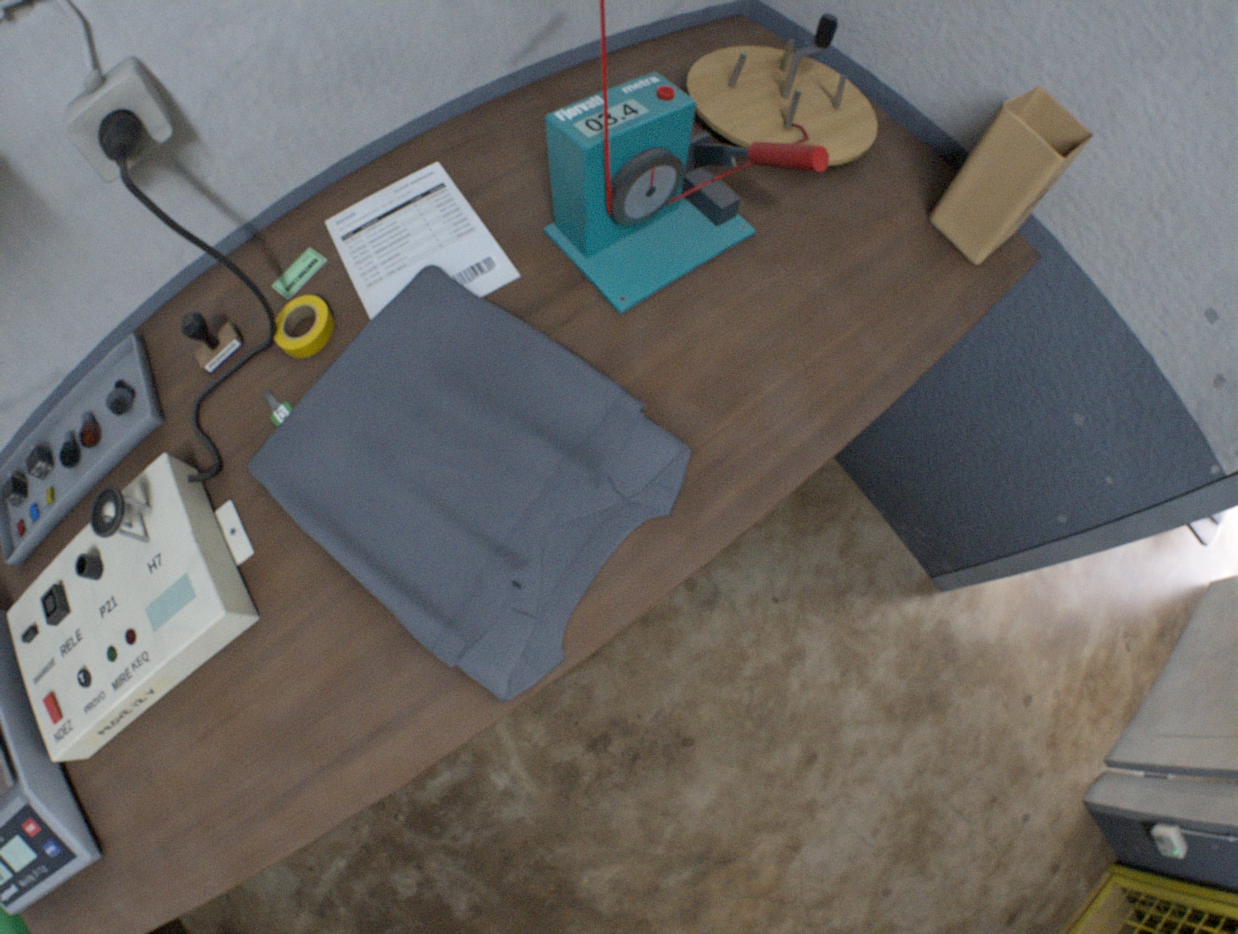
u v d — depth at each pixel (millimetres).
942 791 1147
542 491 457
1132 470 643
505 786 1143
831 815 1135
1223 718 821
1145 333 525
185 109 374
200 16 310
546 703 1212
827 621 1291
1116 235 494
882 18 576
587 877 1077
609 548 451
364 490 451
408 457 463
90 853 297
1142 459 617
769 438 488
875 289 548
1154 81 333
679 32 696
